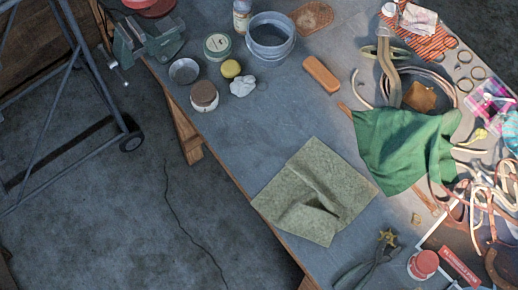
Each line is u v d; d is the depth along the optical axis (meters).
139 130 2.628
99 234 2.377
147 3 1.402
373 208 1.444
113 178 2.508
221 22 1.746
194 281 2.281
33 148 2.583
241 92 1.584
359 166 1.503
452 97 1.572
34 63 2.634
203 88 1.550
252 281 2.282
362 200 1.451
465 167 1.490
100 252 2.337
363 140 1.539
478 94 1.615
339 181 1.478
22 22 2.353
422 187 1.471
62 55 2.742
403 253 1.383
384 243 1.375
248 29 1.564
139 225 2.400
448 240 1.396
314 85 1.629
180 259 2.327
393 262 1.372
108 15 1.864
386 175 1.488
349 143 1.537
